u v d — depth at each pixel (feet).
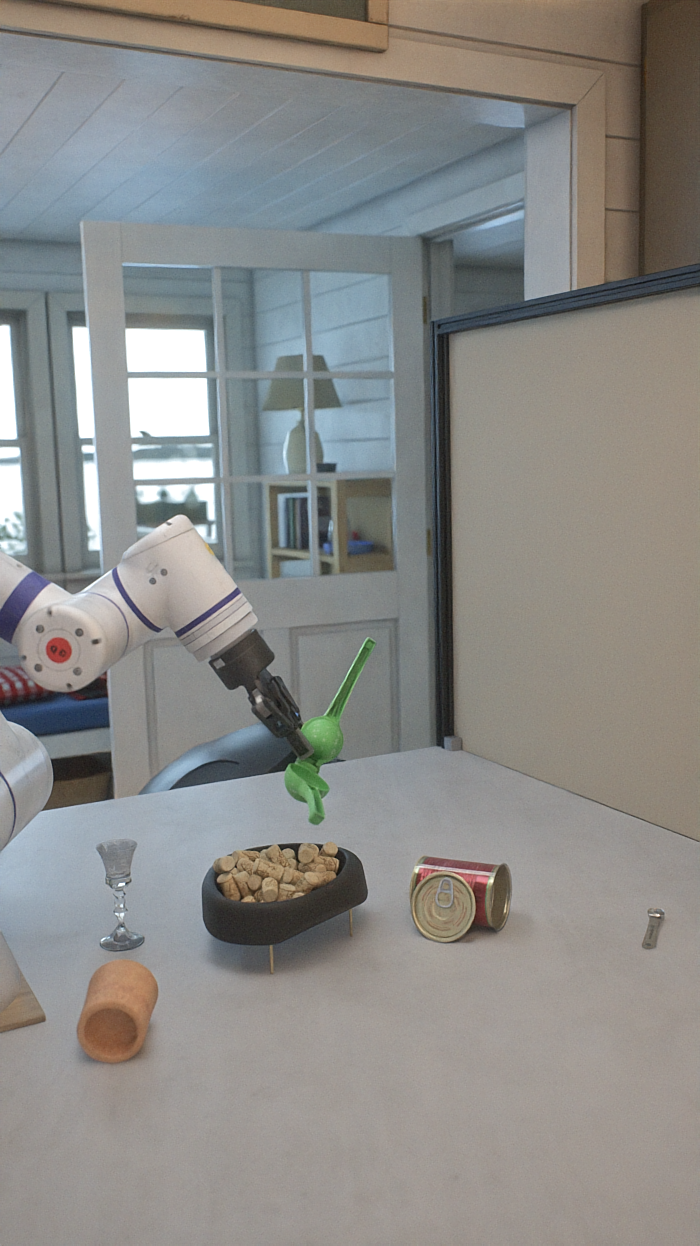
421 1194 3.290
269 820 6.699
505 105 7.206
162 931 5.167
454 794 7.109
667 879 5.625
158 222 14.059
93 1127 3.664
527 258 7.867
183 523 4.714
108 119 9.748
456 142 10.774
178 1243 3.112
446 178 11.744
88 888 5.710
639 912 5.236
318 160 11.298
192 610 4.675
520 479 7.253
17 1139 3.610
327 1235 3.128
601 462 6.557
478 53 6.928
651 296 6.081
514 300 18.478
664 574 6.190
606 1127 3.589
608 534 6.562
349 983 4.611
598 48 7.381
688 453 5.950
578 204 7.386
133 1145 3.562
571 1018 4.281
